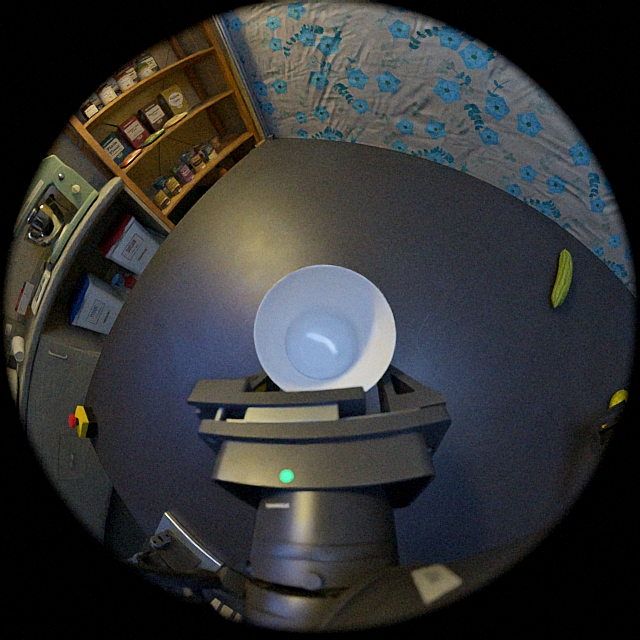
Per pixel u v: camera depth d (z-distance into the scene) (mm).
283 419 81
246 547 216
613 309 197
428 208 373
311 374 178
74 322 597
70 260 469
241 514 242
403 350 295
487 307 288
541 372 229
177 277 436
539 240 302
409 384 115
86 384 649
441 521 190
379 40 188
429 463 57
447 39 125
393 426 68
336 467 61
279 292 138
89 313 669
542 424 200
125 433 325
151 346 385
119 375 381
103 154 456
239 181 525
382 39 184
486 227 336
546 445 183
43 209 297
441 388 265
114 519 786
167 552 167
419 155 435
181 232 498
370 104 363
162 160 975
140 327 412
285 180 480
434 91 254
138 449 307
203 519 242
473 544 154
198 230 480
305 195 443
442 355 280
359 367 148
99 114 314
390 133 419
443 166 415
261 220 439
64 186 348
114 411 350
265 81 381
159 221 801
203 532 231
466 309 295
